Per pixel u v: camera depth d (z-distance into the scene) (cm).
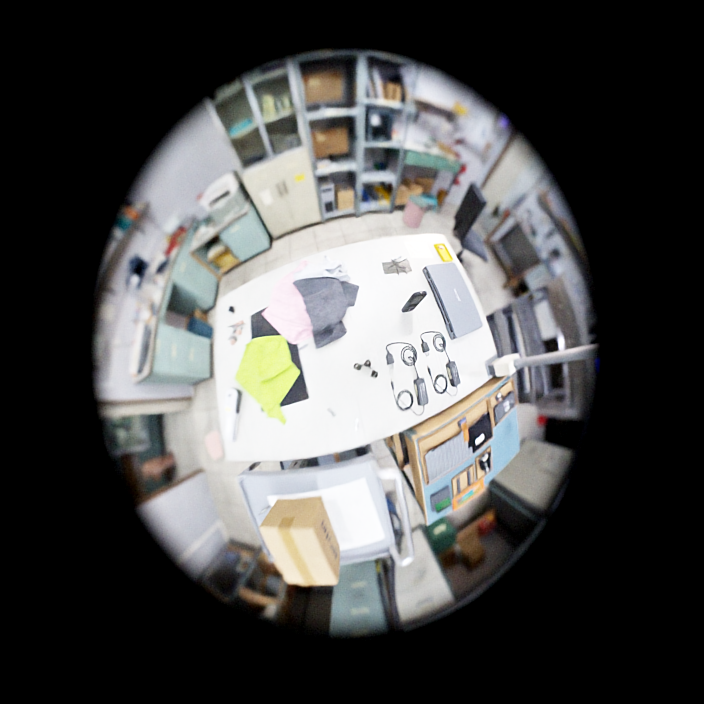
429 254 56.3
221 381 48.0
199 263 113.2
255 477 34.1
